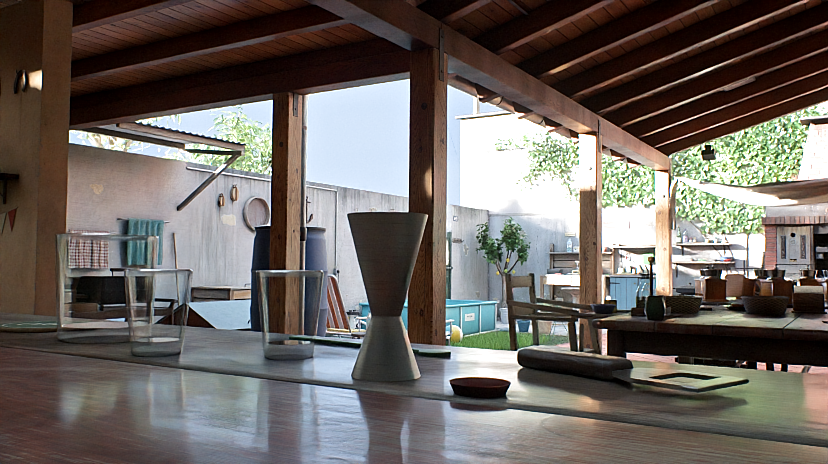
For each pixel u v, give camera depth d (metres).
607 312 3.465
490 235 14.143
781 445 0.258
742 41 5.403
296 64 4.884
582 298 5.907
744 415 0.308
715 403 0.335
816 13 5.152
